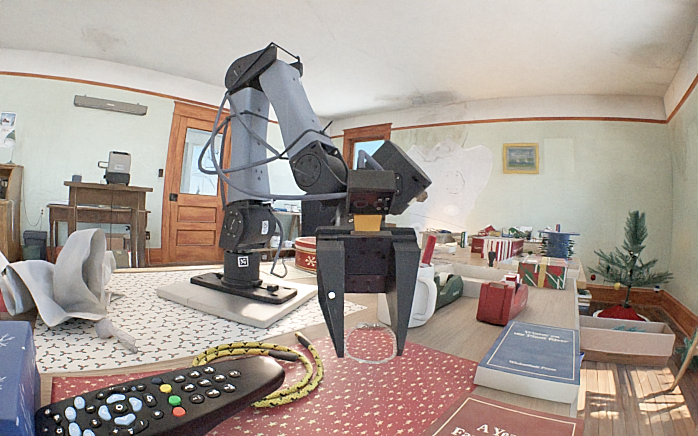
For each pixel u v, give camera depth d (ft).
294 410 0.678
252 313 1.282
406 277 0.878
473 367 0.941
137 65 10.000
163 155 11.691
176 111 11.854
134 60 9.491
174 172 12.165
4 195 5.523
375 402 0.744
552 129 10.583
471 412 0.577
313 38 9.109
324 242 0.948
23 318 0.644
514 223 11.739
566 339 0.934
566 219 10.167
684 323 4.239
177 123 11.973
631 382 3.197
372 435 0.593
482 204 12.780
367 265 1.019
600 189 9.152
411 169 1.095
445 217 13.985
